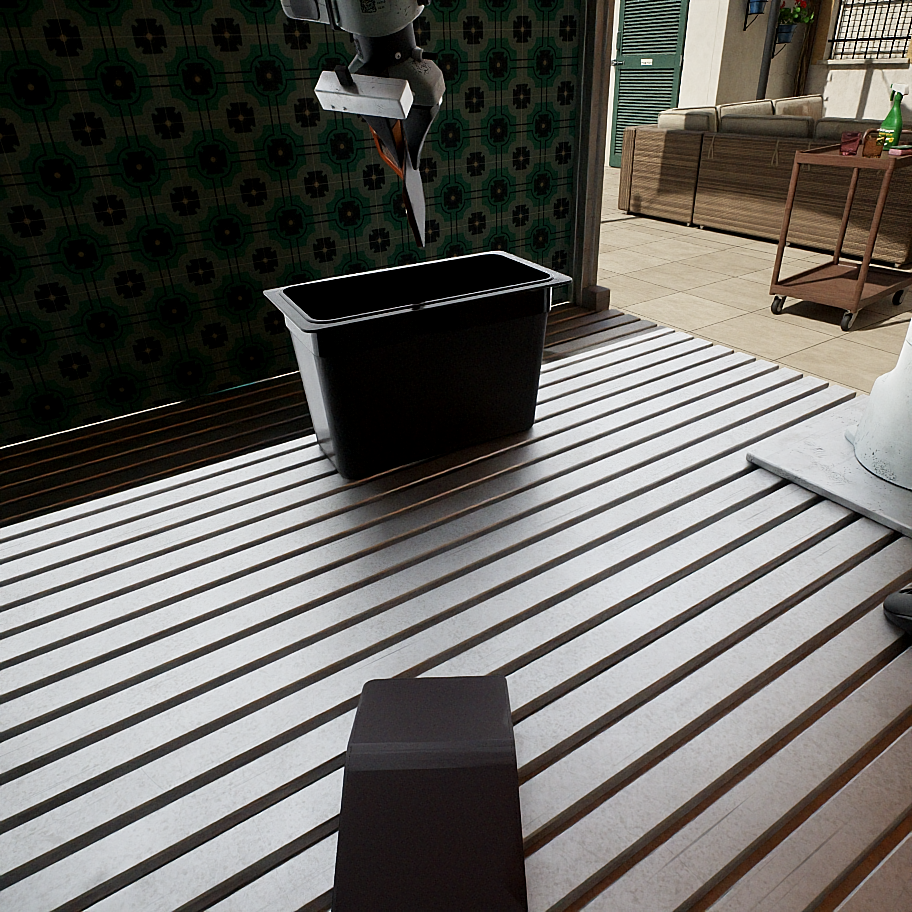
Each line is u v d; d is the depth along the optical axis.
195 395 1.037
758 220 4.629
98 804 0.466
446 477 0.814
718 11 6.323
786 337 3.145
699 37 6.551
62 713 0.541
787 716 0.508
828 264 3.653
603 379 1.042
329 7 0.626
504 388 0.853
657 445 0.863
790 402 0.967
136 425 0.970
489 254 0.915
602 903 0.401
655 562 0.666
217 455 0.880
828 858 0.419
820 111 6.167
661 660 0.559
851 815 0.442
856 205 4.077
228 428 0.944
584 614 0.608
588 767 0.478
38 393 0.919
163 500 0.792
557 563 0.681
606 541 0.712
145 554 0.705
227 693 0.545
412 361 0.772
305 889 0.414
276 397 1.027
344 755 0.495
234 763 0.495
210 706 0.535
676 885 0.408
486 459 0.857
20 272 0.854
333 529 0.732
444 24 1.020
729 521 0.719
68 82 0.806
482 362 0.818
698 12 6.486
